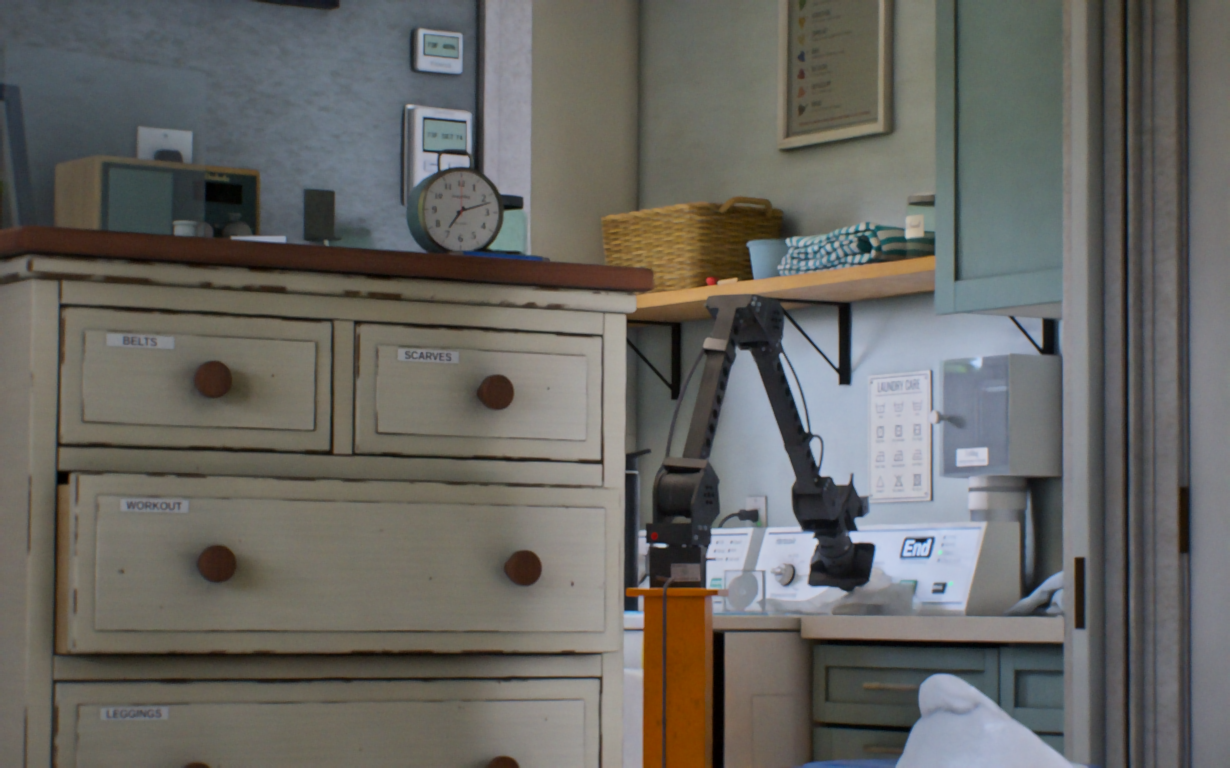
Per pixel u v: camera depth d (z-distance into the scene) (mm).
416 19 4237
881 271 6379
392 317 3689
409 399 3689
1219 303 4717
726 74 7316
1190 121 4782
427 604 3642
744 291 6750
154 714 3508
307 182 4144
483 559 3682
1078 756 4824
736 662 5873
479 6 4287
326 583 3579
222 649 3514
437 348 3711
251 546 3534
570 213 7487
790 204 7100
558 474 3791
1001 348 6504
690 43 7437
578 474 3805
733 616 5876
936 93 6147
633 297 3844
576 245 7491
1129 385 4812
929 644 6060
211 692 3549
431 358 3705
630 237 7126
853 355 6896
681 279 6982
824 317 6984
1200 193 4759
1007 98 5989
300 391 3619
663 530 5546
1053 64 5889
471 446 3731
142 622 3464
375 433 3668
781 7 7116
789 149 7105
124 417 3509
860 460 6862
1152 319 4804
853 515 6115
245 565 3529
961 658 5596
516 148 4290
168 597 3481
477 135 4275
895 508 6759
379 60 4206
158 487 3485
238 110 4099
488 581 3683
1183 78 4795
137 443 3519
